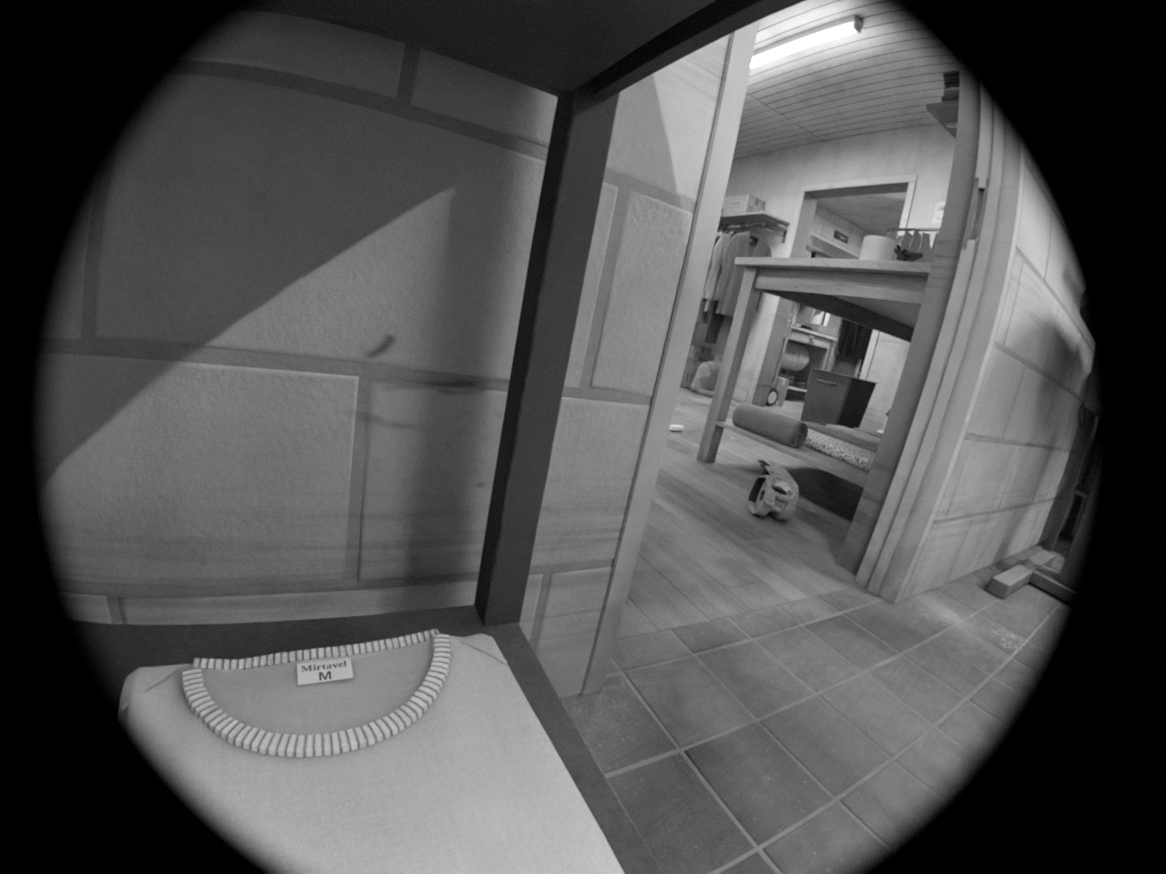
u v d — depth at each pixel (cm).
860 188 361.2
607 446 55.5
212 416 36.8
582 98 34.8
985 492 119.4
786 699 72.6
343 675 28.4
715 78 47.4
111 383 32.5
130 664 30.3
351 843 18.6
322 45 32.1
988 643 96.3
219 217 32.9
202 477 37.7
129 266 30.9
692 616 92.0
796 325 542.0
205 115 30.2
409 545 48.1
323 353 39.4
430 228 40.1
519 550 44.8
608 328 50.9
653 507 145.4
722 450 240.8
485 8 25.0
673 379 56.7
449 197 40.0
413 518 47.4
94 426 32.7
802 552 132.3
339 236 37.2
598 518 58.2
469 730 26.8
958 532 117.3
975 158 96.5
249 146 32.3
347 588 46.6
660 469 186.6
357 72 33.8
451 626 44.8
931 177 304.7
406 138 37.1
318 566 44.6
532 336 39.1
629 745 59.6
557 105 37.3
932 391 105.1
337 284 38.2
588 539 58.5
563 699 65.8
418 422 44.7
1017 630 102.9
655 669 75.3
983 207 93.6
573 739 34.7
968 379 97.8
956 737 65.6
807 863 44.6
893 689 77.8
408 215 39.1
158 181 30.1
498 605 45.7
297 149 33.9
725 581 108.2
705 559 117.5
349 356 40.4
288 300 36.9
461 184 40.1
